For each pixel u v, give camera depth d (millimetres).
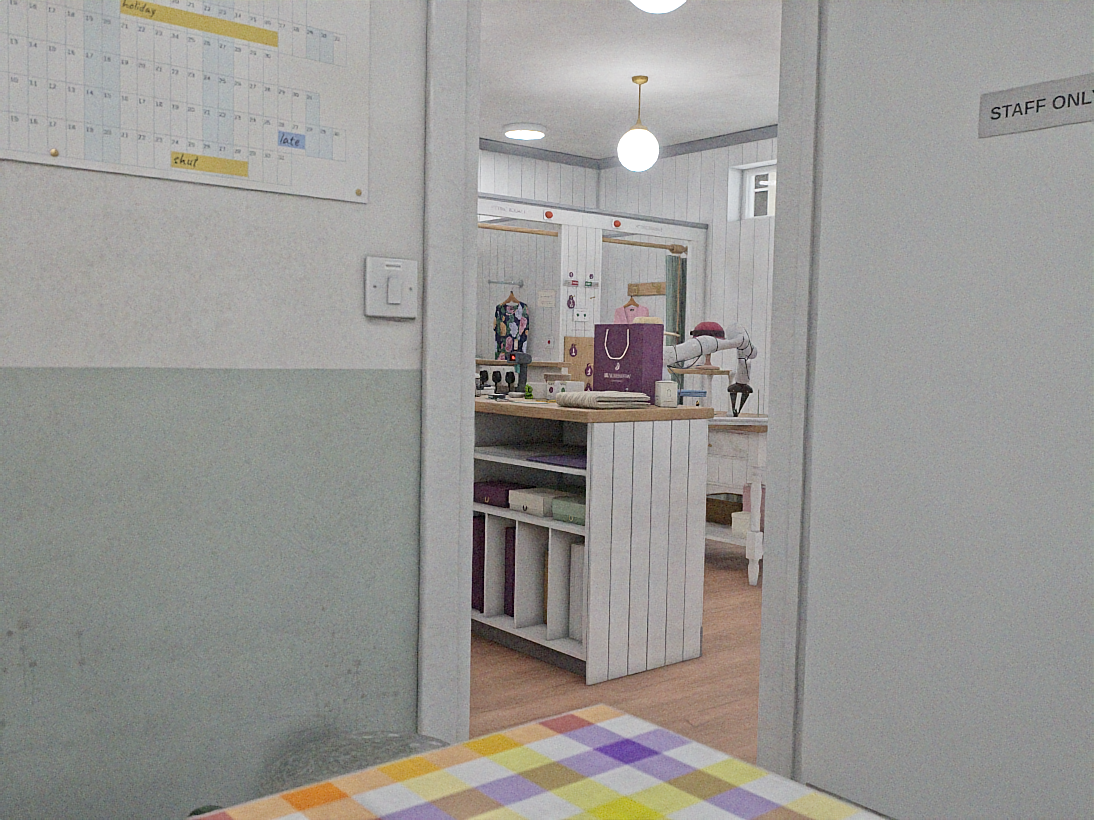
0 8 1163
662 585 3587
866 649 2081
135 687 1306
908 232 1989
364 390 1491
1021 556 1829
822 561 2160
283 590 1428
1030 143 1801
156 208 1288
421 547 1559
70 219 1225
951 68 1913
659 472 3545
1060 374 1769
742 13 5022
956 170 1910
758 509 4895
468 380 1601
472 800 834
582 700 3245
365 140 1466
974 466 1894
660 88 6473
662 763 917
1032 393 1807
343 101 1441
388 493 1527
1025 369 1816
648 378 3758
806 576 2254
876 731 2066
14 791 1222
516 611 3703
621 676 3486
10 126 1176
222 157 1335
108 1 1236
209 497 1353
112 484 1273
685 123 7439
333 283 1450
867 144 2056
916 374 1982
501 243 7911
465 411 1601
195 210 1319
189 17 1298
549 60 5903
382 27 1476
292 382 1419
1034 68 1793
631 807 827
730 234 7832
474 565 3957
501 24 5269
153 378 1298
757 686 3418
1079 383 1745
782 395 2295
